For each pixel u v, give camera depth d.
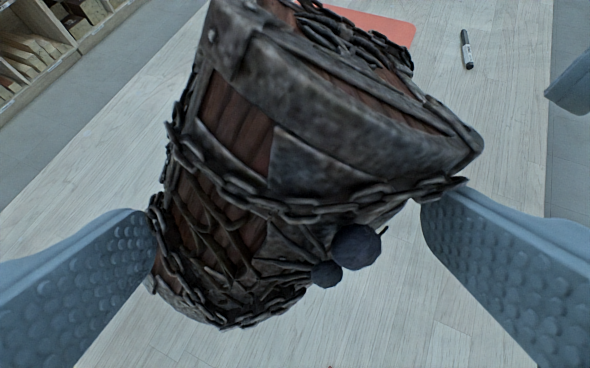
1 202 1.482
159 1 2.313
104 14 2.060
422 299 0.355
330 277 0.076
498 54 0.558
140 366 0.333
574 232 0.055
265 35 0.061
